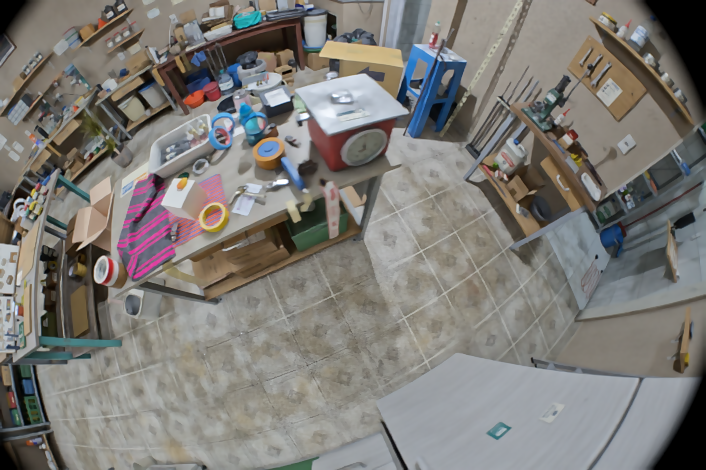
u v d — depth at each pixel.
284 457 0.957
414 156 1.725
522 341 1.181
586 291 1.261
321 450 0.984
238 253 0.974
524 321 1.233
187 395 1.078
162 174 0.680
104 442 0.766
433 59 1.117
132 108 1.703
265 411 1.078
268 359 1.202
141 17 1.028
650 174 0.685
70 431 0.681
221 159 0.731
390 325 1.276
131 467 0.728
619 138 0.512
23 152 0.949
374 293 1.346
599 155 0.695
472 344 1.207
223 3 1.408
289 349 1.227
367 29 1.732
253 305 1.319
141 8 0.935
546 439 0.239
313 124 0.617
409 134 1.814
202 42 1.378
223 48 1.986
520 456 0.249
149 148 1.874
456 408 0.628
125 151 1.670
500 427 0.392
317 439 1.015
